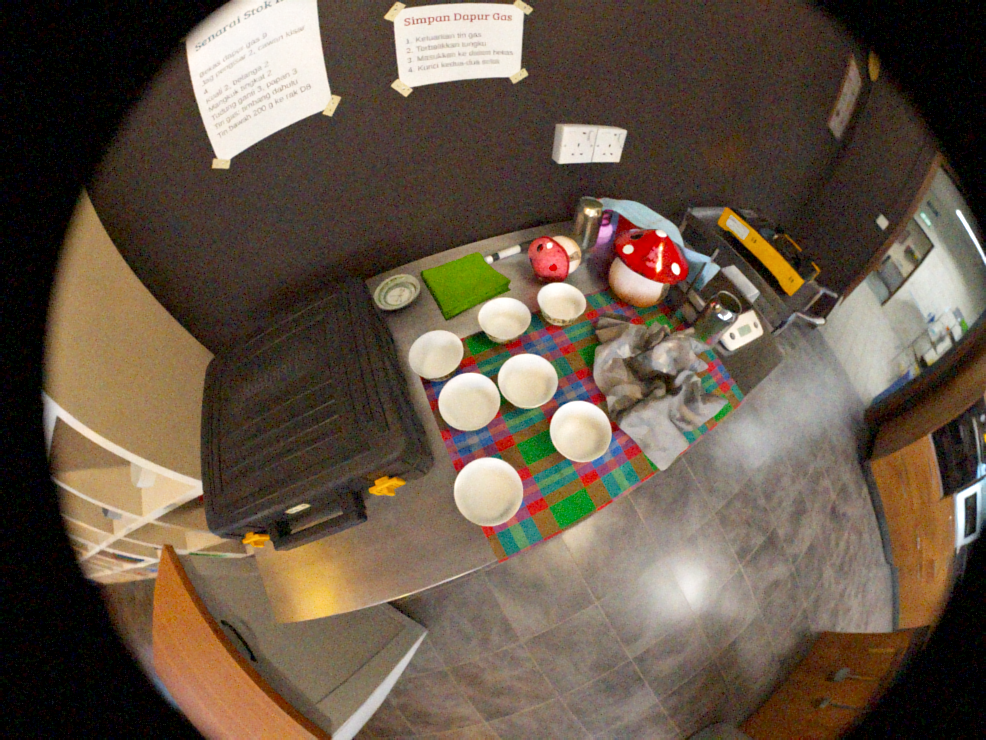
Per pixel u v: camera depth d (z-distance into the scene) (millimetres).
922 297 1430
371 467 264
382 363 320
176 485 273
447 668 744
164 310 255
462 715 624
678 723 547
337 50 157
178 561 196
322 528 258
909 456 659
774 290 621
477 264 557
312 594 273
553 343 489
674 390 426
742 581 911
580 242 598
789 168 773
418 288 508
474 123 379
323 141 279
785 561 927
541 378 440
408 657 624
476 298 515
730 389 468
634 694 681
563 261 489
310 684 227
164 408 236
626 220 549
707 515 1079
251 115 161
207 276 305
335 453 265
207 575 260
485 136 411
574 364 472
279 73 134
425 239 557
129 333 153
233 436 255
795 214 1244
